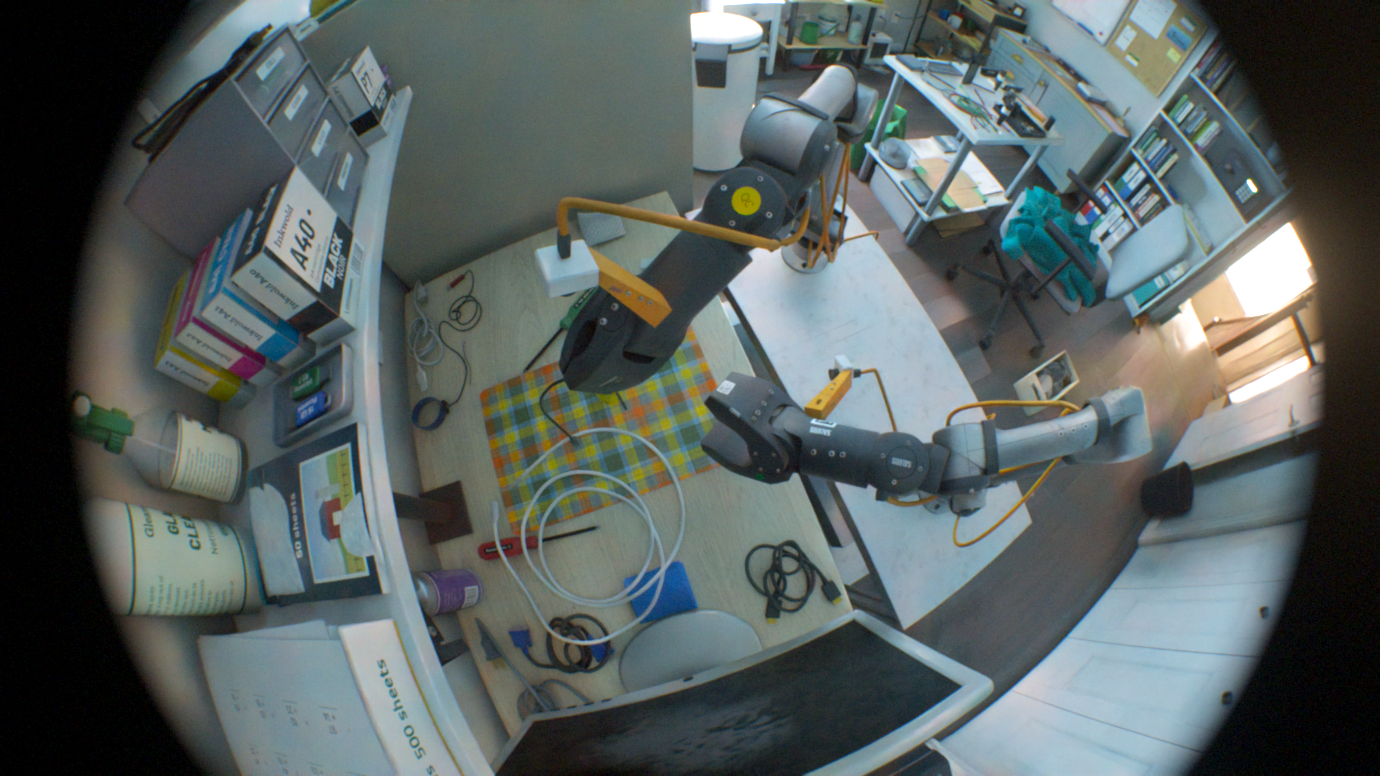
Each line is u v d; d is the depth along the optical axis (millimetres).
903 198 1586
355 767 97
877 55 2196
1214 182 769
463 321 722
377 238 288
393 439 601
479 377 684
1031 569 1191
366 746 104
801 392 784
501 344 705
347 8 237
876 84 2170
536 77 501
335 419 220
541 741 343
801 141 298
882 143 1619
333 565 180
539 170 678
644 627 547
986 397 1438
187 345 141
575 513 608
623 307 374
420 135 490
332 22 240
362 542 186
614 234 764
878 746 198
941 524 692
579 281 269
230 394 204
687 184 864
